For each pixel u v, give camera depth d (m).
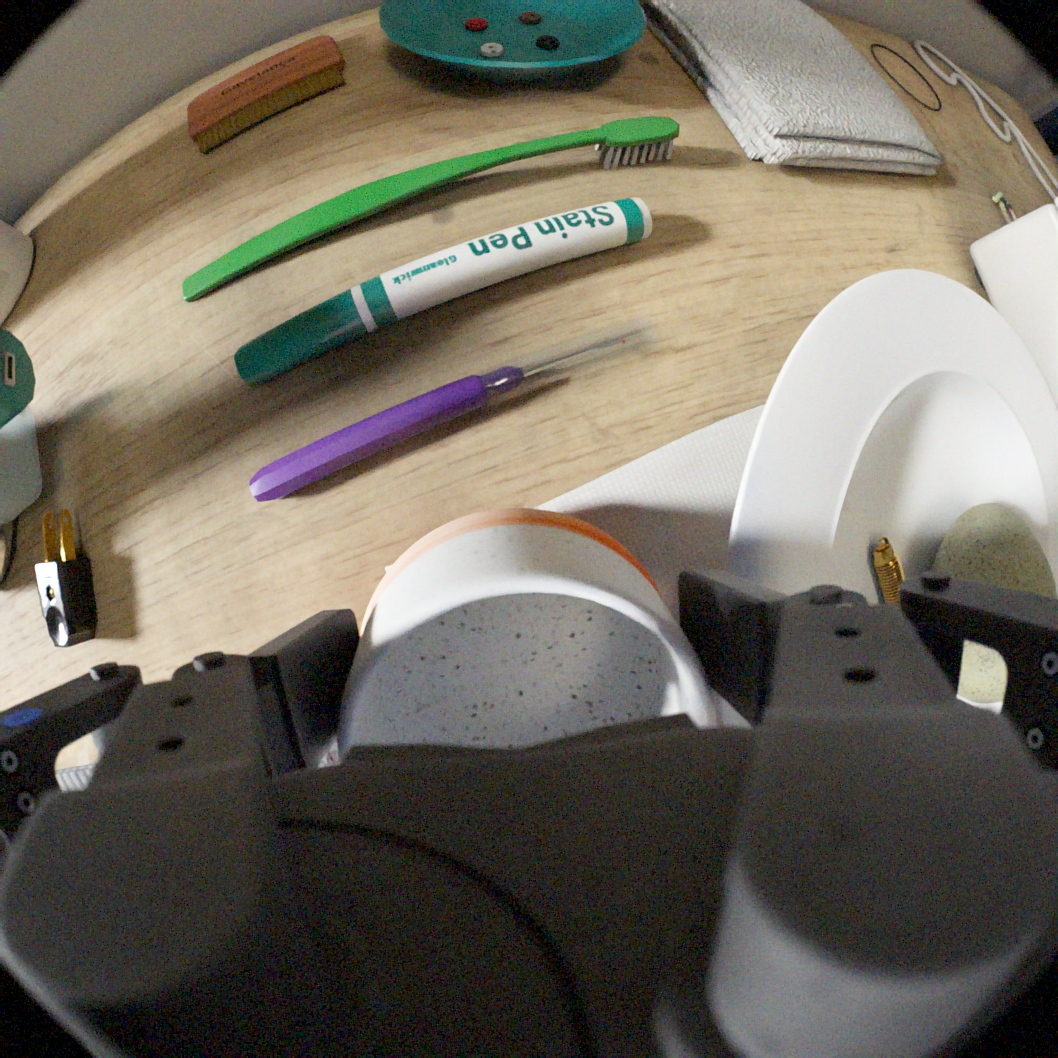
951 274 0.150
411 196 0.126
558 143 0.122
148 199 0.125
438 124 0.133
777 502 0.107
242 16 0.103
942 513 0.145
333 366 0.134
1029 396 0.117
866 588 0.142
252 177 0.129
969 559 0.114
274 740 0.060
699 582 0.089
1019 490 0.132
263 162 0.129
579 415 0.139
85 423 0.127
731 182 0.141
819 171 0.144
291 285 0.132
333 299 0.118
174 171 0.125
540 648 0.132
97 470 0.128
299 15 0.119
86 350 0.126
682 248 0.140
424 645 0.130
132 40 0.079
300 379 0.133
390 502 0.136
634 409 0.140
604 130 0.121
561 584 0.072
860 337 0.108
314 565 0.135
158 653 0.132
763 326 0.143
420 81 0.132
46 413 0.125
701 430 0.141
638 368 0.140
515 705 0.132
